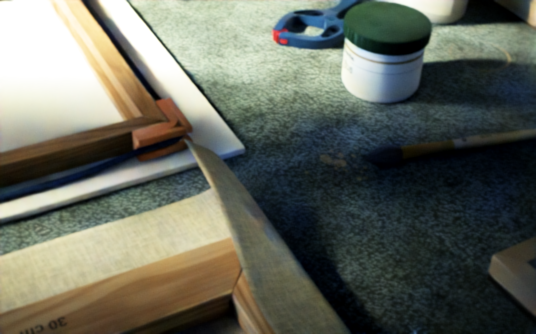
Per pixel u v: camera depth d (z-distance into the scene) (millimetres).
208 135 626
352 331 485
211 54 734
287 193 584
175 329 475
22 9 775
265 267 485
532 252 513
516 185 600
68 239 537
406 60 657
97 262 522
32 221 551
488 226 563
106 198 572
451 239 552
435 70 725
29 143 610
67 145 577
